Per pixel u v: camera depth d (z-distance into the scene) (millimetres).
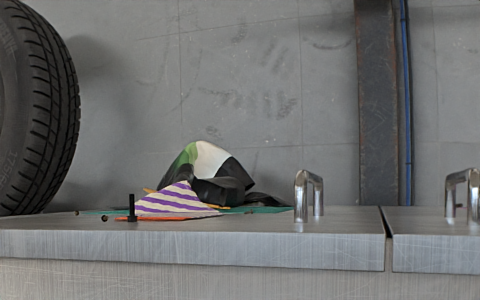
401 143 1036
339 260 309
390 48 934
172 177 927
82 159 1385
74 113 1031
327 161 1110
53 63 968
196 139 1238
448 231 304
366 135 977
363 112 974
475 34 937
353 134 1078
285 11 1108
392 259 295
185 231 351
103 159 1357
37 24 974
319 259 314
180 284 365
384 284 304
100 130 1351
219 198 898
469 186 356
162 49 1249
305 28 1093
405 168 1038
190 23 1209
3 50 943
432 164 1012
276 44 1127
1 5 942
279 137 1150
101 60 1327
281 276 333
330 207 881
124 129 1320
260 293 340
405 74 951
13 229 418
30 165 965
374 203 985
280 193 1164
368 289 309
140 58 1278
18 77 933
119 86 1312
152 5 1246
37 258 410
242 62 1166
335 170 1104
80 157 1387
